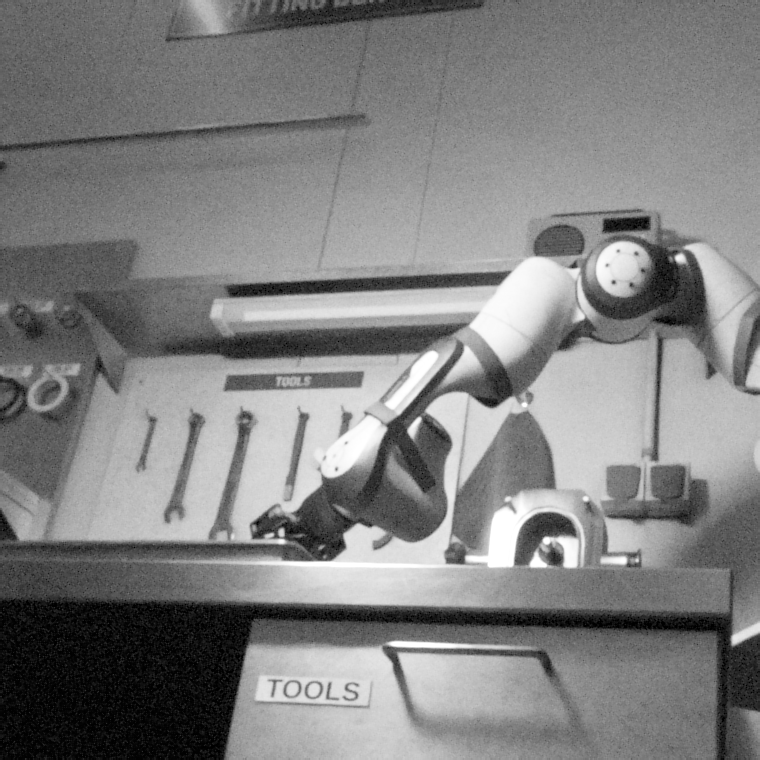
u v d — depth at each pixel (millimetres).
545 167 2119
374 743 871
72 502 1998
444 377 1235
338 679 900
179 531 1906
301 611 929
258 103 2376
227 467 1945
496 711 861
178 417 2019
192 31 2531
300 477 1903
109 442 2043
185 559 993
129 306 1993
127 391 2089
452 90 2268
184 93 2443
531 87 2224
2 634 1103
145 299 1966
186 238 2239
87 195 2360
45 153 2452
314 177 2240
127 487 1972
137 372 2091
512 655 843
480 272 1793
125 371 2113
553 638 878
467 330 1261
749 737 1557
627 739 830
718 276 1251
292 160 2275
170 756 1548
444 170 2172
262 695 908
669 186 2034
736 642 1063
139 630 1038
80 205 2351
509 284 1276
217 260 2193
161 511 1933
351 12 2442
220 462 1953
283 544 970
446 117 2237
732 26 2182
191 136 2374
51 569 986
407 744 864
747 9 2194
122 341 2113
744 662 1118
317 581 923
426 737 864
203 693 1272
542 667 869
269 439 1953
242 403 2002
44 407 2057
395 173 2197
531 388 1899
